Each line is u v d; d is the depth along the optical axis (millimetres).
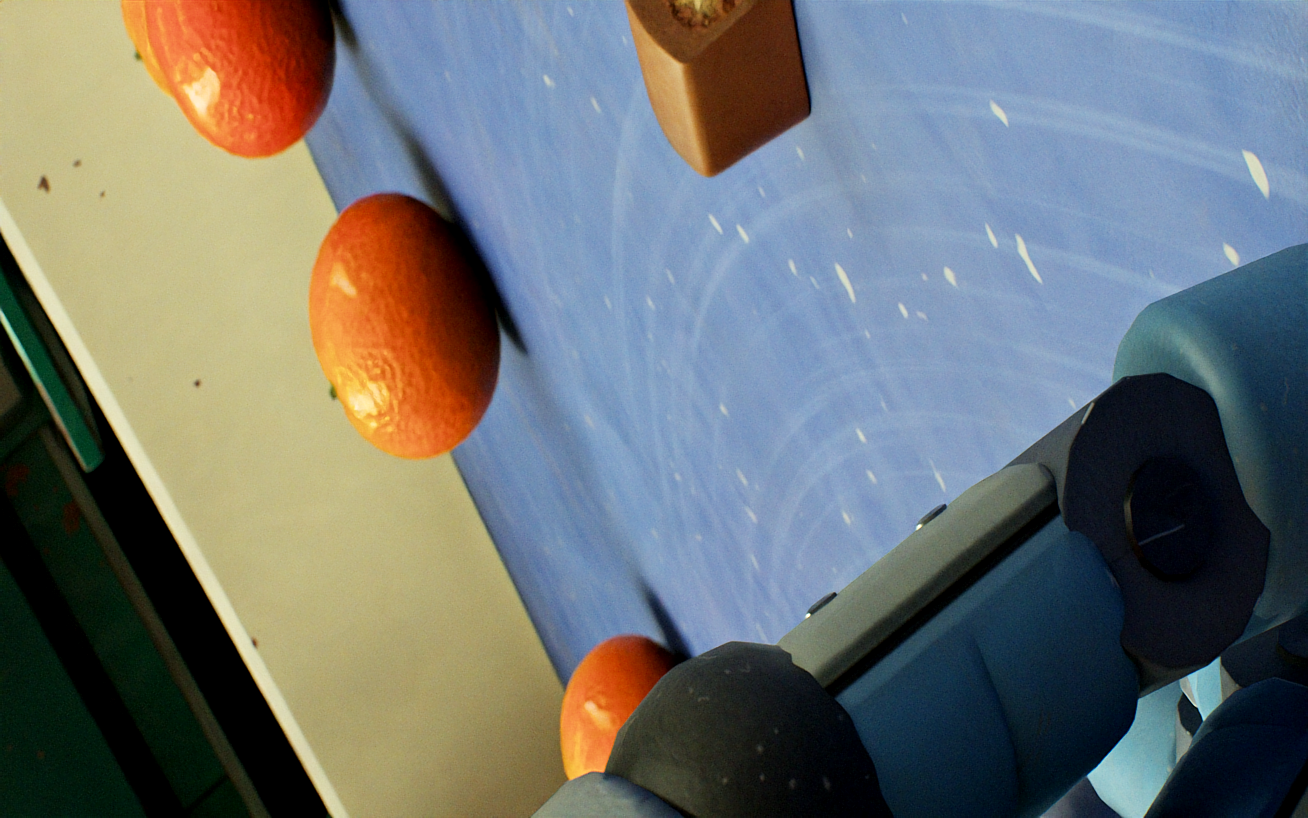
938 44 296
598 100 488
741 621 644
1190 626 156
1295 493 158
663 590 751
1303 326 161
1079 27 255
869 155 343
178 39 755
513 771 1290
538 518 979
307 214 1118
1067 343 306
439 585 1237
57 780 1375
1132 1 240
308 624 1231
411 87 713
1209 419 159
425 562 1230
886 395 398
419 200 768
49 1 1016
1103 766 216
